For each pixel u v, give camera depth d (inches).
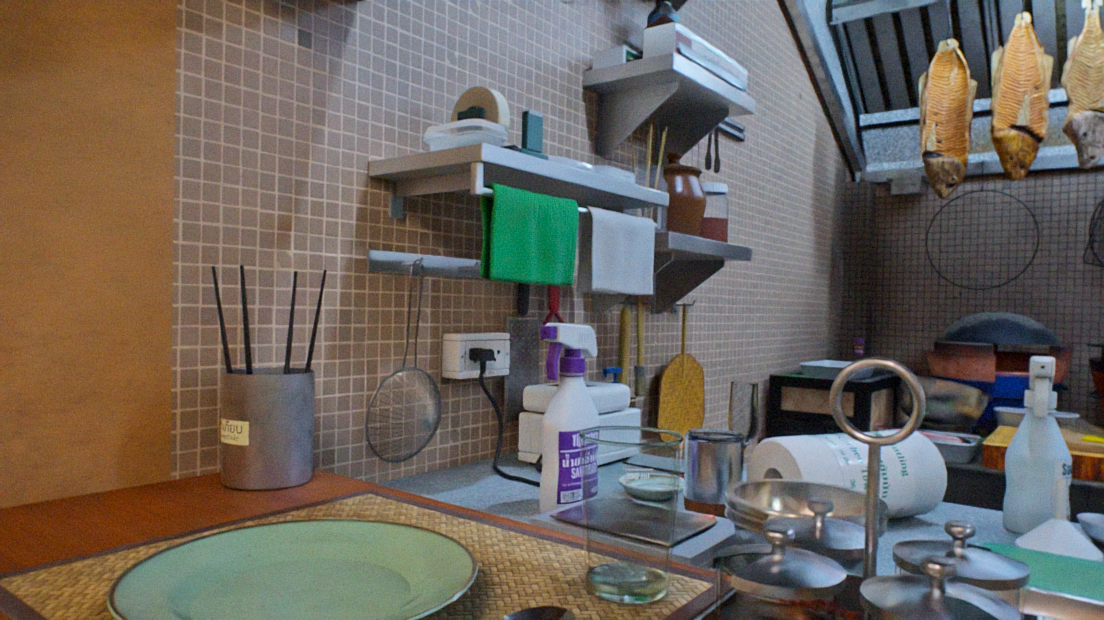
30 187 28.32
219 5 33.97
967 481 72.71
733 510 27.81
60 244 29.20
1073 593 25.78
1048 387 33.48
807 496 30.83
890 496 34.50
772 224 87.66
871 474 16.01
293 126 37.21
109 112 30.45
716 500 35.76
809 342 99.31
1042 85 82.10
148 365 32.02
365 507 28.73
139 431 31.80
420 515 27.83
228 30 34.35
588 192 44.84
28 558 22.46
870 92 104.36
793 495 30.99
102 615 18.35
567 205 41.47
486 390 45.77
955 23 93.05
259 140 35.78
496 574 21.90
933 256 106.09
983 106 98.26
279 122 36.59
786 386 84.81
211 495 30.30
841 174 108.09
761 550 16.06
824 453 33.85
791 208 92.44
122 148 30.89
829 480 33.13
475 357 45.39
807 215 97.13
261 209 35.98
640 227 47.62
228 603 18.78
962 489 72.98
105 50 30.24
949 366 91.87
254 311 35.86
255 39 35.43
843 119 101.69
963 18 90.87
